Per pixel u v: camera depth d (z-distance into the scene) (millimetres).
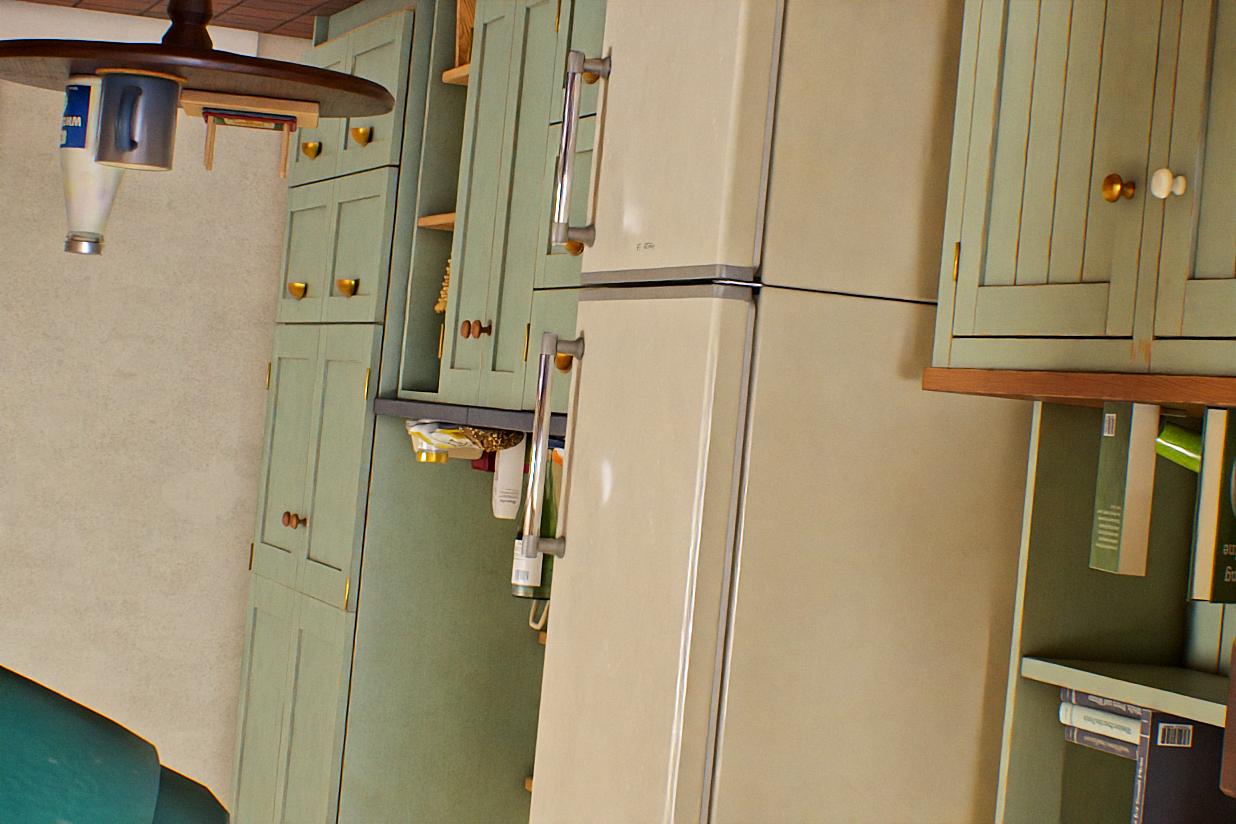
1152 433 3254
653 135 4055
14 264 6899
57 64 2954
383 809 5719
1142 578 3766
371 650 5709
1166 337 3150
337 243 6123
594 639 4088
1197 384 3026
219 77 2936
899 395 3833
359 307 5838
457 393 5190
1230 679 2591
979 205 3605
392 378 5717
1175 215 3130
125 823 92
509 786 5798
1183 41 3149
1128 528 3250
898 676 3836
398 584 5724
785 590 3786
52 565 6933
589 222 4300
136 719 6998
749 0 3764
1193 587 3067
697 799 3752
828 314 3801
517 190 4975
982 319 3565
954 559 3860
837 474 3807
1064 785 3734
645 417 3971
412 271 5694
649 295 4003
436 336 5710
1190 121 3118
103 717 99
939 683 3855
